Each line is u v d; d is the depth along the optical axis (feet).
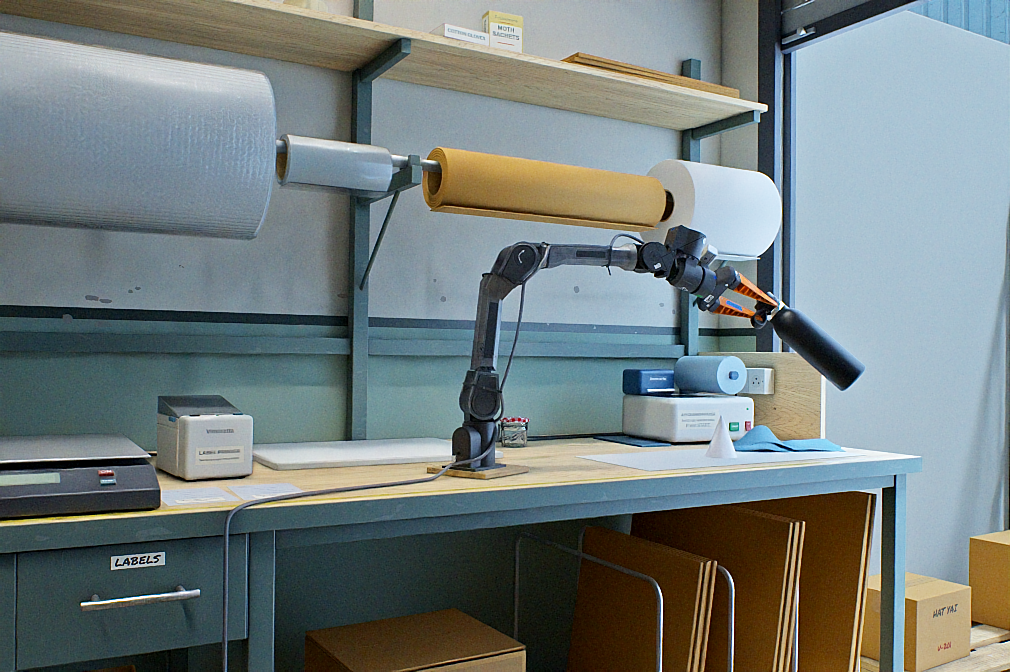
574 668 7.358
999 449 11.701
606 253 5.668
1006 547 9.974
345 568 7.164
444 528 4.821
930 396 10.960
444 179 6.230
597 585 7.280
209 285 6.642
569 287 8.265
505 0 7.932
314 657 5.849
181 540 4.067
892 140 10.613
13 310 5.987
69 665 6.149
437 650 5.686
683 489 5.505
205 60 6.630
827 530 7.065
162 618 4.022
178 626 4.057
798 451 6.916
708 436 7.403
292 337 6.846
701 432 7.368
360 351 7.070
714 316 9.165
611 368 8.500
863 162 10.345
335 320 7.129
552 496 5.022
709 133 8.604
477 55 6.720
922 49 10.916
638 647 6.720
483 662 5.637
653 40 8.778
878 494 10.459
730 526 6.987
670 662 6.396
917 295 10.837
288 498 4.431
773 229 7.571
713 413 7.423
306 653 5.985
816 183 9.941
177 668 6.284
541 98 7.839
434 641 5.863
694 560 6.369
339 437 7.143
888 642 6.728
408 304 7.452
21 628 3.736
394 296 7.389
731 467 5.921
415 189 7.488
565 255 5.589
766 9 8.675
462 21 7.715
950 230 11.178
